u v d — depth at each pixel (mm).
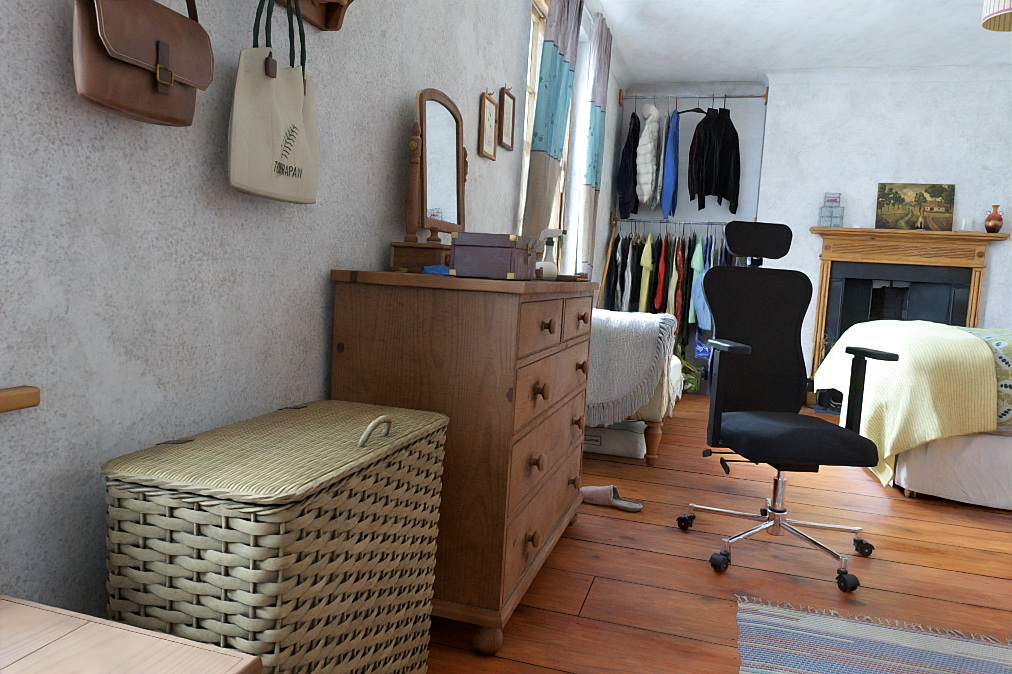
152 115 1097
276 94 1417
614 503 2885
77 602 1144
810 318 5724
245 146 1326
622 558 2383
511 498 1730
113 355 1172
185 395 1341
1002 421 3088
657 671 1706
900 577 2364
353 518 1148
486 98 2778
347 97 1813
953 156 5368
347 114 1820
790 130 5679
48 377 1060
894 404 3221
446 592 1737
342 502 1106
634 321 3401
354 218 1899
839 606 2119
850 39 4845
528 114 4120
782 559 2458
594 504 2926
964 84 5318
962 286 5384
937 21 4436
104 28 983
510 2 3022
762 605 2087
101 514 1175
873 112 5502
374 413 1466
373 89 1940
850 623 2003
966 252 5341
